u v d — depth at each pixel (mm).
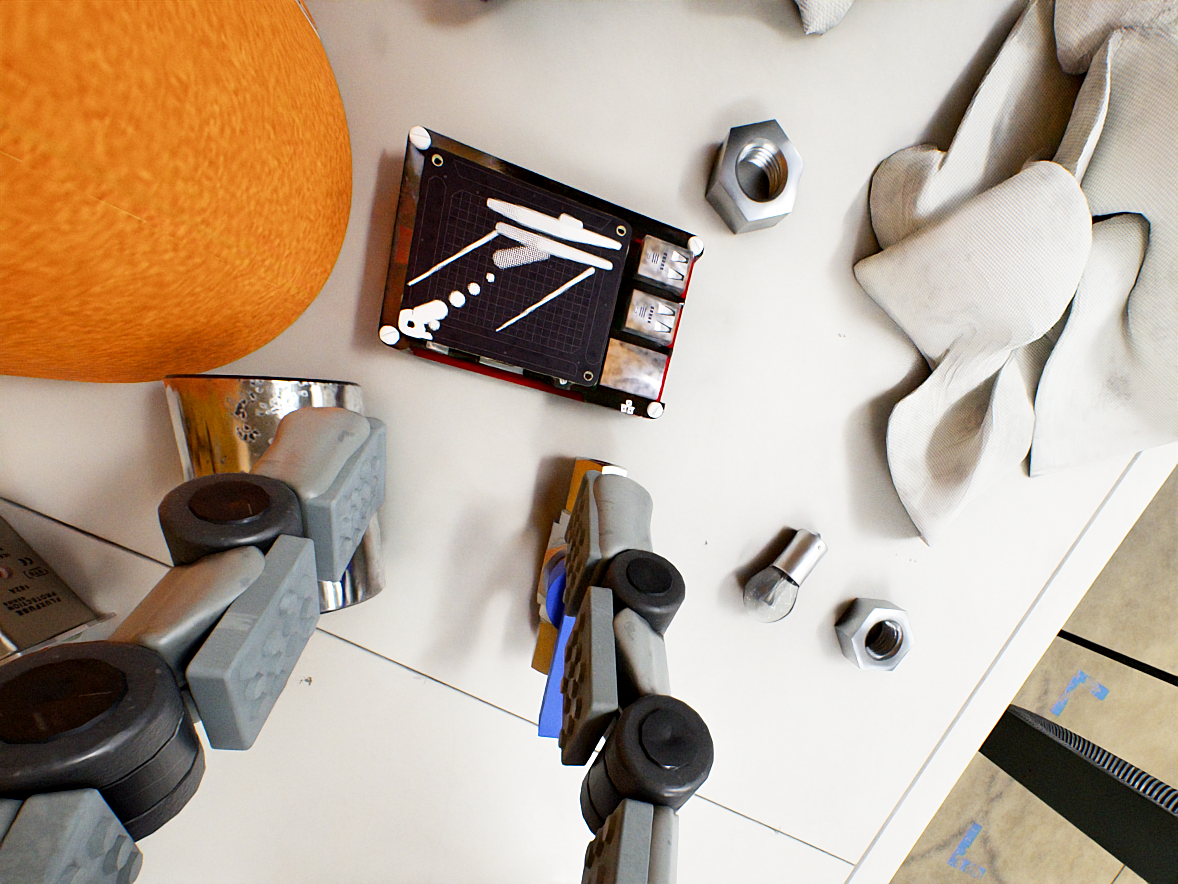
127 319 131
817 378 234
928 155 208
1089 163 219
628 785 62
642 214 204
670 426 223
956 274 197
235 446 148
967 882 1656
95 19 88
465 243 172
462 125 186
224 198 126
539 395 208
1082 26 204
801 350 230
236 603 59
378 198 184
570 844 251
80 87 89
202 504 64
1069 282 195
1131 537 1535
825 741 273
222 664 54
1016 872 1697
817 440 240
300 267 167
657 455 224
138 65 97
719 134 205
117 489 183
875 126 218
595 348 187
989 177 219
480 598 218
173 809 57
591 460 209
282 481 72
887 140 221
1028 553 280
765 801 272
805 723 268
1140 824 561
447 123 184
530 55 186
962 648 283
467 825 237
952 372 234
